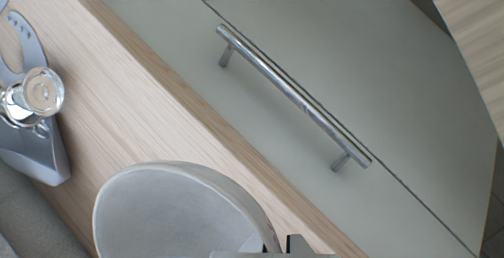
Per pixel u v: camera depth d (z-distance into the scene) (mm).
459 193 508
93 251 627
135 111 415
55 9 428
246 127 408
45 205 661
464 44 331
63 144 535
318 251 356
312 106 410
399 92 595
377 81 584
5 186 643
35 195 662
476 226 482
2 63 556
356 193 419
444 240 436
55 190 615
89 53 422
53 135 500
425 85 655
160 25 447
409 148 516
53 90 462
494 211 1057
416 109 589
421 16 876
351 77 556
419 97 617
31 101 438
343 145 403
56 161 495
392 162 480
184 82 394
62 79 473
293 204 360
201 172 220
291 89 413
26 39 486
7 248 494
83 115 475
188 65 426
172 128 394
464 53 334
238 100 427
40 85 455
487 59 324
